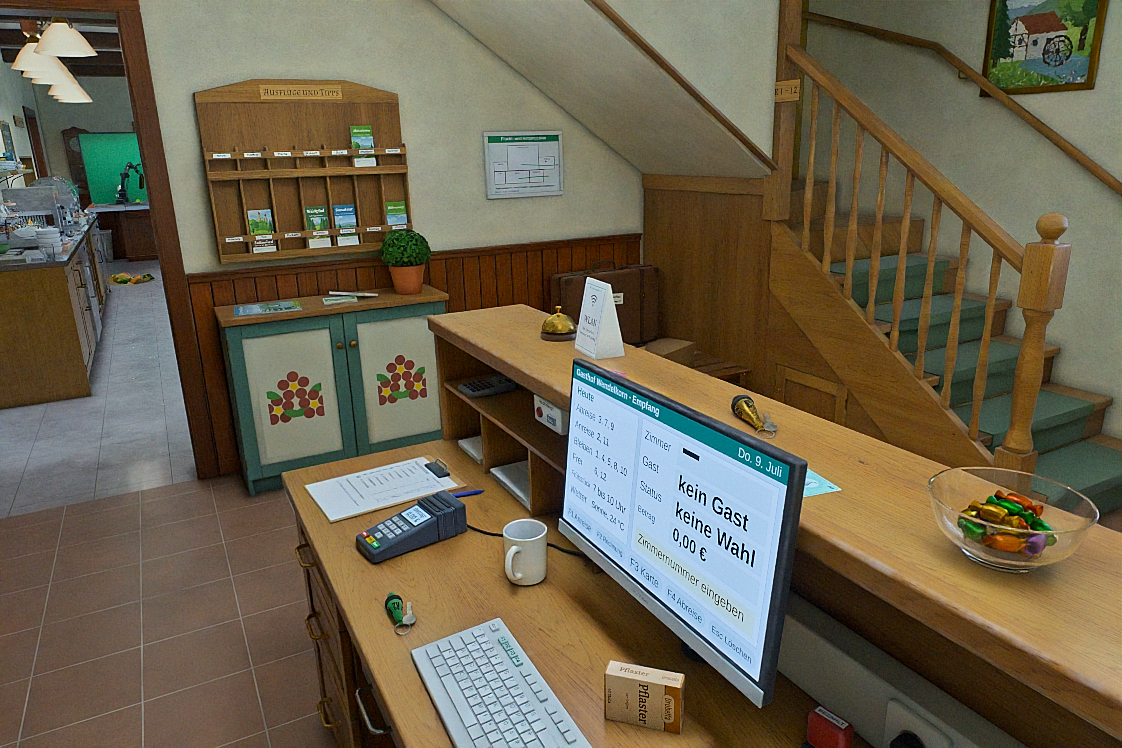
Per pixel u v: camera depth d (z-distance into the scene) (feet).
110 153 35.504
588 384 3.919
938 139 13.084
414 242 11.817
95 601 8.913
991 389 11.313
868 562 2.590
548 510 5.363
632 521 3.628
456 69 12.581
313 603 6.255
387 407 12.143
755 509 2.875
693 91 10.486
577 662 3.817
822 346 11.374
